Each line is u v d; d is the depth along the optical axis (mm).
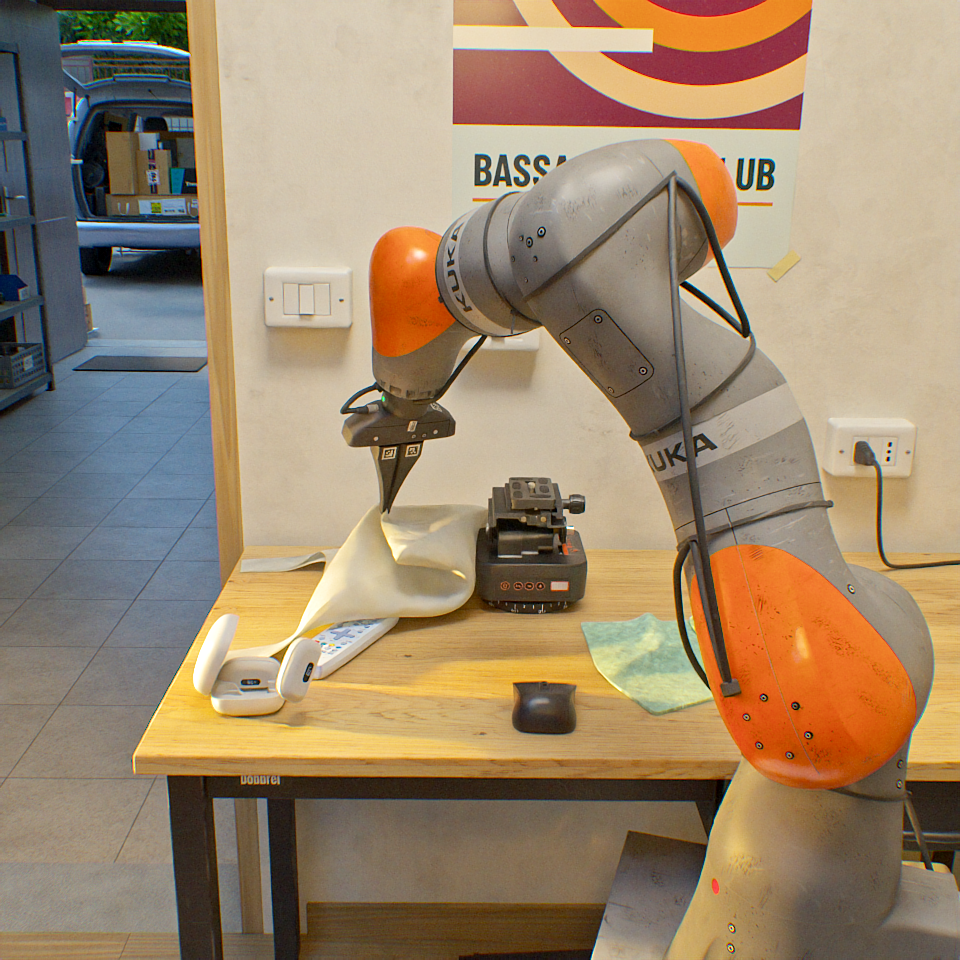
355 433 1376
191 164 10785
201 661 1204
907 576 1653
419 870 1951
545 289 897
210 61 1546
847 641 849
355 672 1330
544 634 1440
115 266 11822
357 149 1584
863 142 1589
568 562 1483
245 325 1658
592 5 1529
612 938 1143
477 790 1203
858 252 1635
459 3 1526
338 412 1700
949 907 969
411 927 1973
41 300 5940
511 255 927
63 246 6923
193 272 11421
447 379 1351
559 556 1504
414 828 1925
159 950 1944
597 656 1369
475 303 1091
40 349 6019
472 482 1736
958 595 1586
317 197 1603
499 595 1488
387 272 1238
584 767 1156
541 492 1502
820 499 899
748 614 866
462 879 1958
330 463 1724
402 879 1957
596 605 1532
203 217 1610
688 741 1189
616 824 1927
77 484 4502
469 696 1277
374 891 1964
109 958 1923
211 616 1477
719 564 891
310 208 1608
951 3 1534
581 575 1483
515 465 1729
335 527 1756
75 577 3563
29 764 2508
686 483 914
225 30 1534
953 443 1726
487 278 1060
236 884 2115
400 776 1157
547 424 1709
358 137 1579
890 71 1560
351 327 1661
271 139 1578
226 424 1704
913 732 1214
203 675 1200
